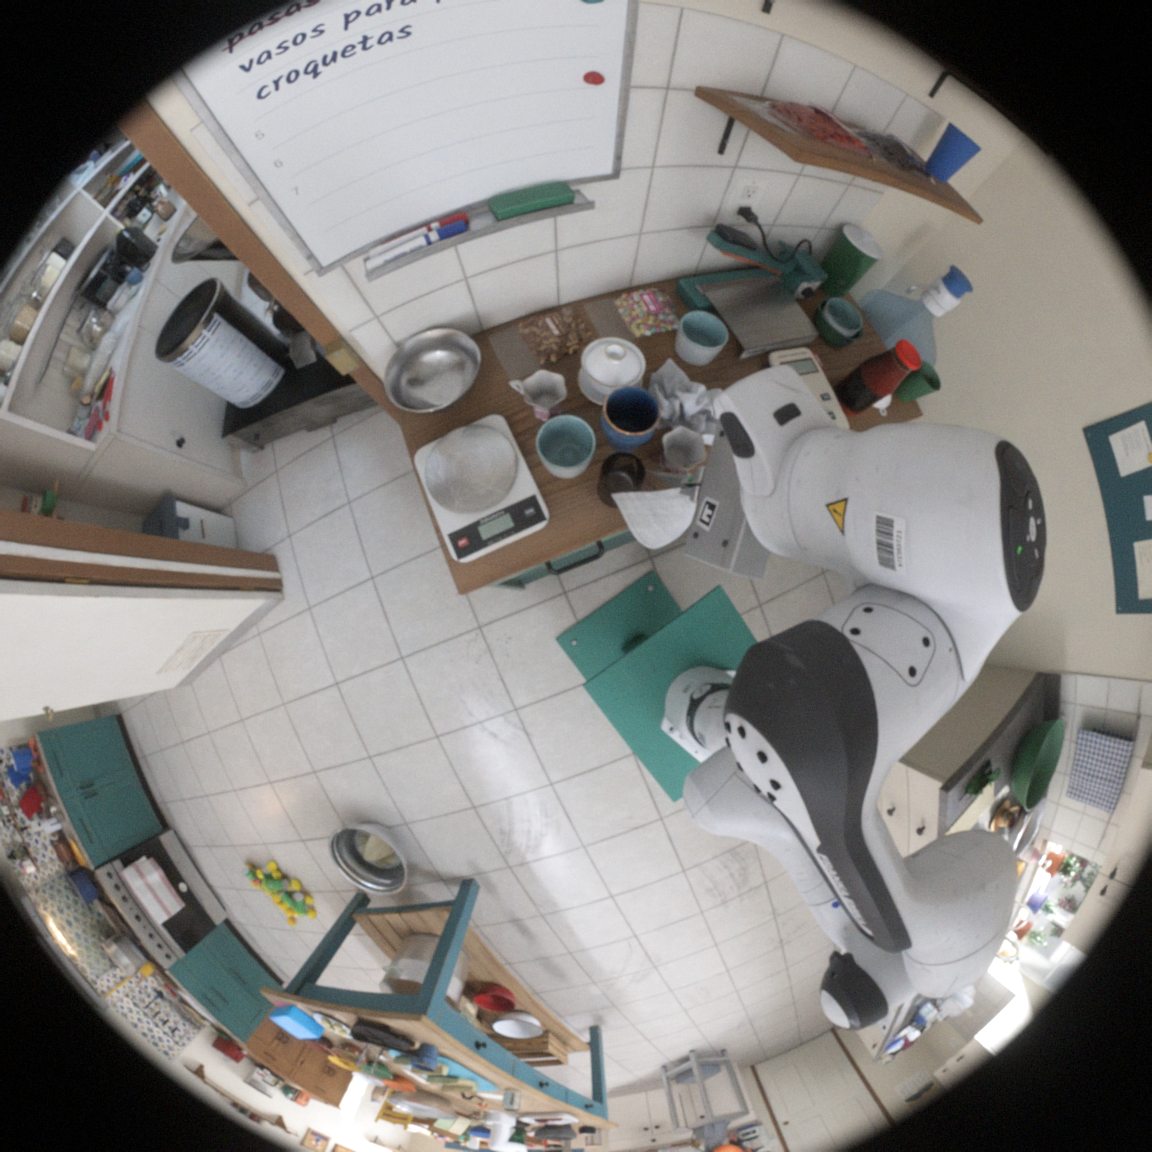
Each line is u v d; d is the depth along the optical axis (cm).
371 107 15.0
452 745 149.2
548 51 13.2
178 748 148.1
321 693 150.3
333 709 149.9
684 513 46.1
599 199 40.4
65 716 108.5
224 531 144.6
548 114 23.0
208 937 108.0
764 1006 137.2
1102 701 32.1
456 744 149.2
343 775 148.4
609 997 140.4
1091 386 22.9
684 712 67.7
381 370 62.7
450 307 54.7
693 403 58.3
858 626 15.7
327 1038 53.9
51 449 45.4
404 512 153.9
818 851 14.8
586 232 47.1
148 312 78.7
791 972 139.3
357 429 155.9
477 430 60.8
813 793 13.4
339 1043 53.8
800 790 13.8
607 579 152.3
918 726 13.2
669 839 146.7
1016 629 72.8
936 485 10.9
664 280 65.4
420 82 14.0
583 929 144.0
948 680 13.3
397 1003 68.9
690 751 75.0
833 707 13.3
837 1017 14.1
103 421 66.6
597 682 76.7
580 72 16.9
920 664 13.5
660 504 47.5
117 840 90.1
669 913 144.2
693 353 59.4
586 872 146.0
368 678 150.6
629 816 147.4
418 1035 55.7
